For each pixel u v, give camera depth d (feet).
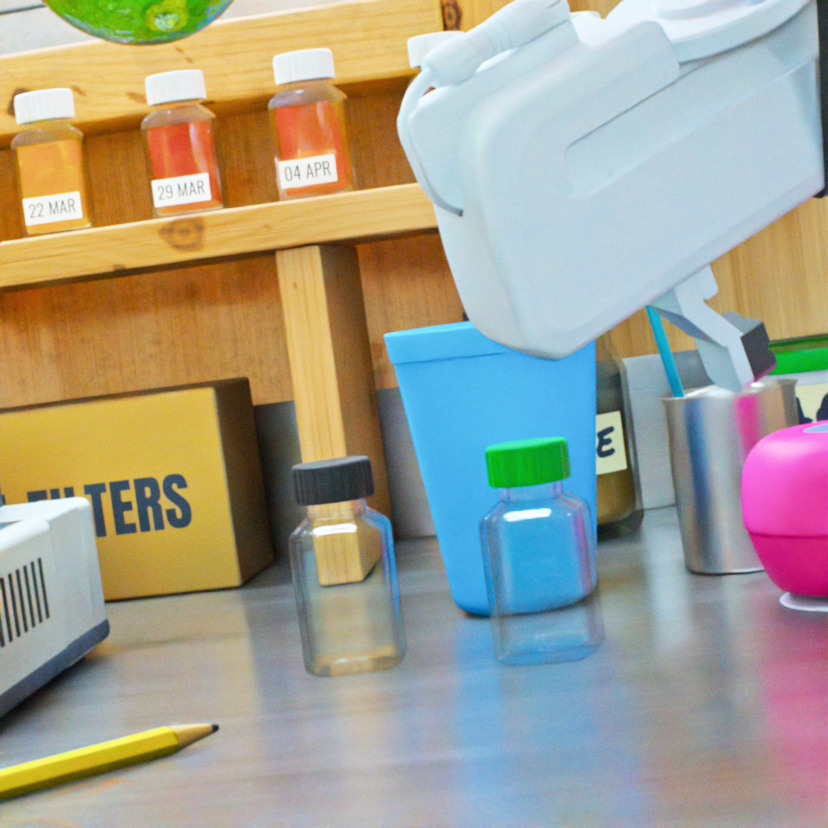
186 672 2.351
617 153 1.953
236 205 3.623
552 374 2.409
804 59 2.026
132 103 3.331
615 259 1.967
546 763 1.696
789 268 3.550
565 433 2.427
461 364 2.391
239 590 2.977
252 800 1.699
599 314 1.972
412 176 3.594
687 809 1.495
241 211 2.833
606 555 2.844
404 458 3.320
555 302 1.947
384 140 3.593
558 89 1.900
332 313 2.916
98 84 3.334
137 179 3.634
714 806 1.492
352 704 2.048
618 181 1.951
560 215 1.929
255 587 2.987
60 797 1.793
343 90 3.414
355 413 3.027
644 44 1.931
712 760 1.629
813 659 1.961
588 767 1.663
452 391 2.408
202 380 3.650
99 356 3.663
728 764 1.609
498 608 2.436
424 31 3.284
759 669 1.951
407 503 3.325
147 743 1.895
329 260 2.952
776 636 2.101
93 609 2.538
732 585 2.453
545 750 1.743
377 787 1.690
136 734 1.904
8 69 3.344
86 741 2.026
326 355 2.871
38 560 2.327
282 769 1.800
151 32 1.518
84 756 1.855
